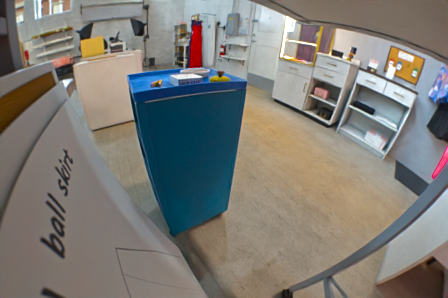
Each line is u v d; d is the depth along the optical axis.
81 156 0.179
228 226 0.793
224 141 0.523
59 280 0.050
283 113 2.231
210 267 0.605
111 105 1.386
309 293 0.502
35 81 0.103
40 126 0.101
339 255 0.646
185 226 0.663
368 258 0.601
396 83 1.117
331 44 1.852
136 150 1.224
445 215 0.287
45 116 0.114
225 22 3.535
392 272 0.409
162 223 0.756
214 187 0.629
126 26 4.258
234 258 0.651
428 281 0.346
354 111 1.919
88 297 0.064
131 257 0.181
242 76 3.696
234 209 0.886
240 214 0.862
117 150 1.192
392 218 0.809
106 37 4.050
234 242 0.720
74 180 0.137
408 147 1.364
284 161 1.302
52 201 0.085
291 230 0.789
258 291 0.525
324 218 0.853
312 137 1.721
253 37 3.025
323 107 2.113
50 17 2.369
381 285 0.452
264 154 1.357
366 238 0.710
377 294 0.420
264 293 0.518
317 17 0.300
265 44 2.854
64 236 0.080
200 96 0.385
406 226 0.156
